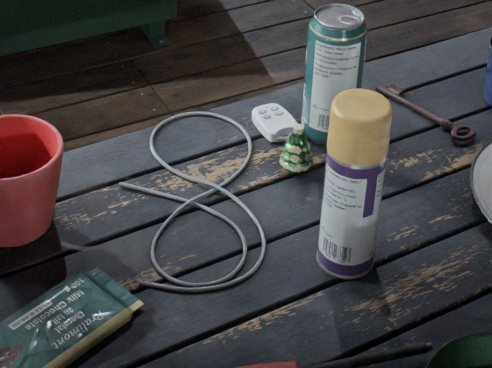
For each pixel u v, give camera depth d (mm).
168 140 1088
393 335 855
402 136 1114
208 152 1075
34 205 901
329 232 890
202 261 921
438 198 1016
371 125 820
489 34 1331
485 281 911
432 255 940
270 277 905
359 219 871
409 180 1042
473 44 1305
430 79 1222
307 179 1037
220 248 938
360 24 1021
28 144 964
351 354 834
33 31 2446
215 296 881
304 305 876
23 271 901
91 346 818
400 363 822
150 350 823
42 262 917
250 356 822
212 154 1069
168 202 995
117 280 895
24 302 867
